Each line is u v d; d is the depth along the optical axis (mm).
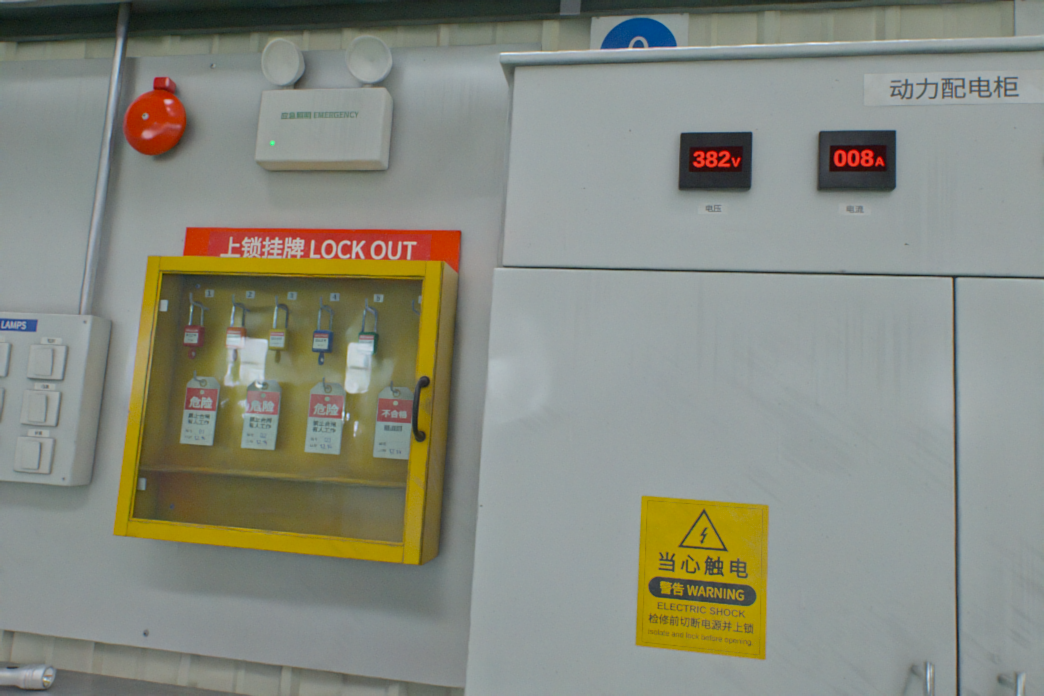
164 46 1660
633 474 937
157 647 1455
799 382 916
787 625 883
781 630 883
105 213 1606
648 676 902
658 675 901
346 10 1585
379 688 1404
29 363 1510
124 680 1438
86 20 1702
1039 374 870
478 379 1412
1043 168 899
